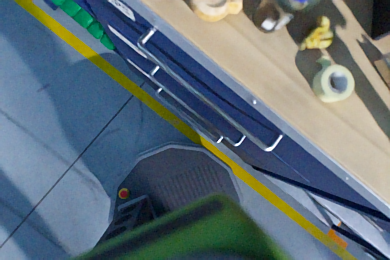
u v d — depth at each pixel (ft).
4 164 3.491
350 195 1.424
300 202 3.783
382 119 1.075
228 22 1.004
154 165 2.957
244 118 1.536
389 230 1.639
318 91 1.008
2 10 3.640
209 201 0.590
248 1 1.024
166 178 2.966
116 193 2.872
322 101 1.039
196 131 3.927
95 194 3.637
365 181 1.042
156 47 1.493
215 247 0.429
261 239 0.446
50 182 3.561
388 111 1.082
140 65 2.480
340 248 4.133
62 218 3.548
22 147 3.541
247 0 1.024
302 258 4.026
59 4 3.190
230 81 1.049
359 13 1.098
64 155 3.615
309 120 1.024
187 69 1.450
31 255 3.455
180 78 1.268
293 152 1.452
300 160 1.500
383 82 1.090
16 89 3.587
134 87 3.834
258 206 3.984
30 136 3.568
